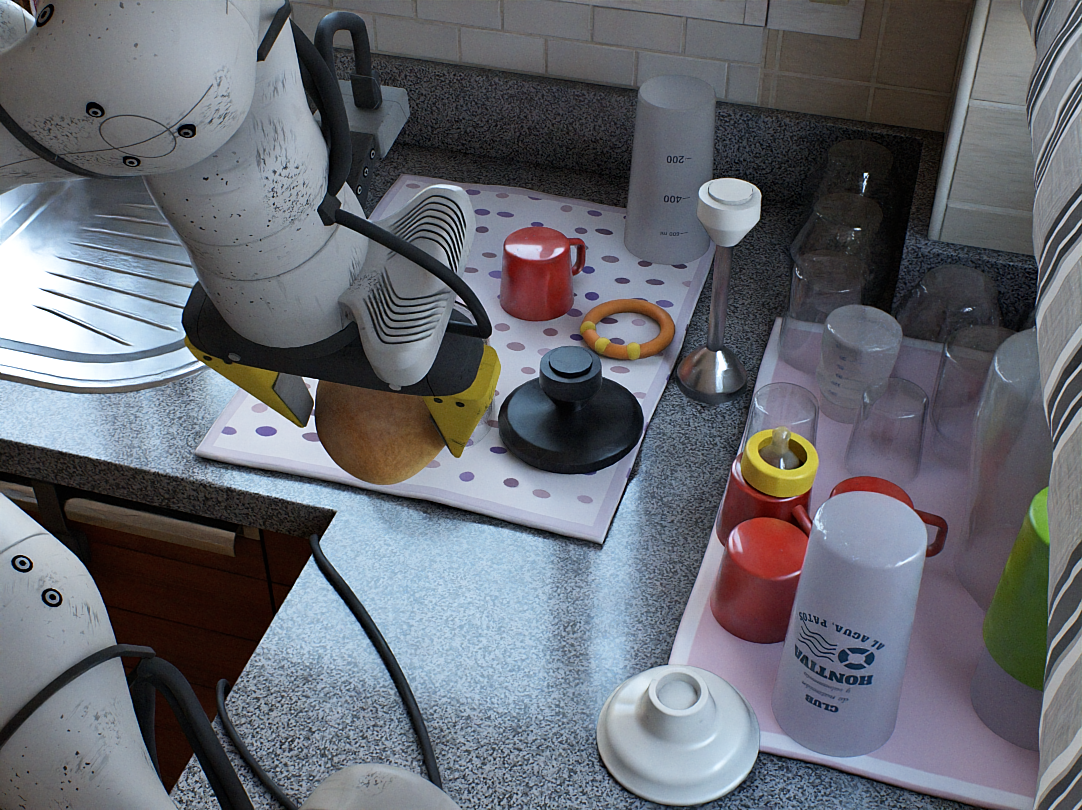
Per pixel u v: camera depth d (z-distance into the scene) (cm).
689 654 104.7
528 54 155.1
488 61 157.0
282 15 50.8
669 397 128.9
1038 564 89.9
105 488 124.1
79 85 43.3
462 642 106.4
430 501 118.2
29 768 52.5
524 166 160.7
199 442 123.9
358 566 112.5
